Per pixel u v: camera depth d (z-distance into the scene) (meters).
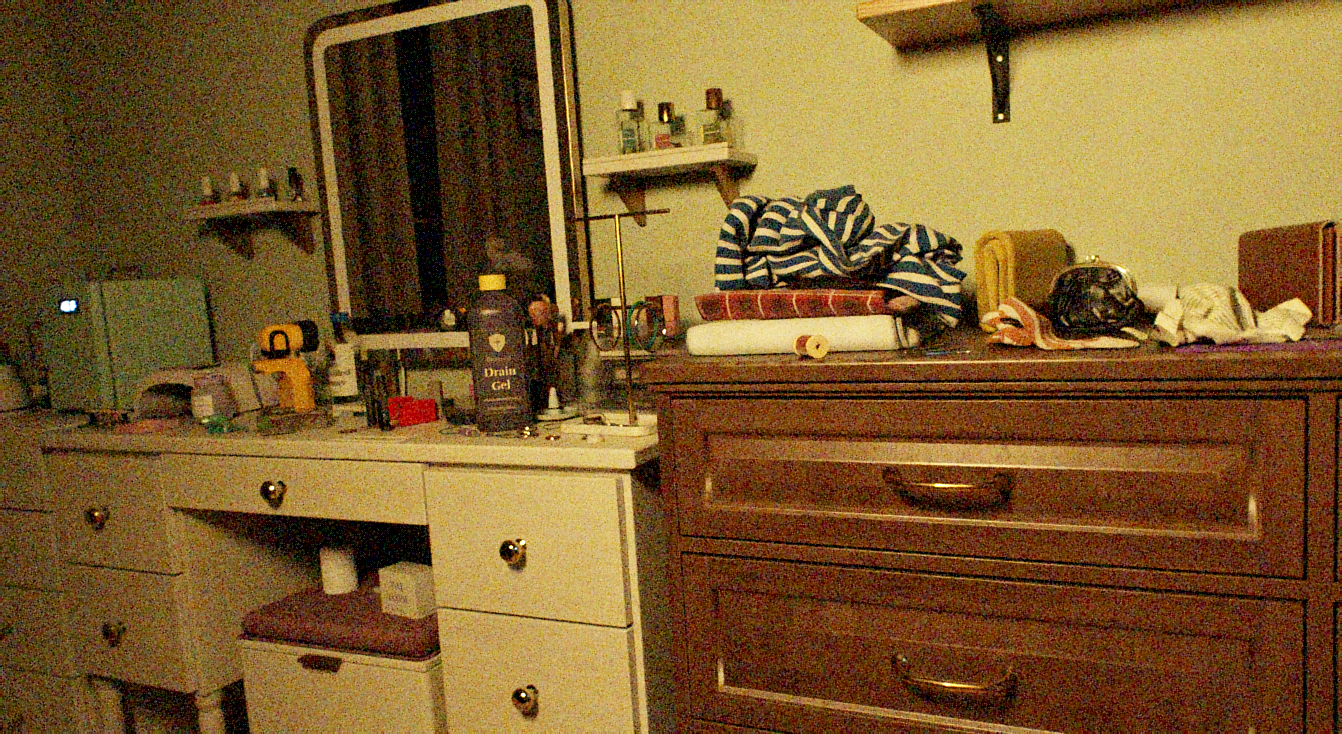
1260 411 0.886
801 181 1.540
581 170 1.707
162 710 1.962
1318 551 0.882
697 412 1.130
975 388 0.985
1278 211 1.273
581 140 1.699
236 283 2.108
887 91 1.465
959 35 1.394
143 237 2.216
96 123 2.234
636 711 1.242
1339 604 0.887
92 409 1.908
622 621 1.220
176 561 1.587
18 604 1.852
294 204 1.907
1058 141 1.374
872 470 1.049
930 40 1.414
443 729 1.460
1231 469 0.906
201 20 2.050
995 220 1.424
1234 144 1.284
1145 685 0.960
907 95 1.454
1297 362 0.855
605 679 1.242
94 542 1.661
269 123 2.006
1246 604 0.911
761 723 1.147
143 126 2.169
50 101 2.258
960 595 1.026
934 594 1.038
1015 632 1.012
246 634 1.587
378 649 1.461
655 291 1.676
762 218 1.277
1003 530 0.998
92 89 2.225
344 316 1.826
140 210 2.209
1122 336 1.093
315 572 1.837
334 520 1.881
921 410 1.017
